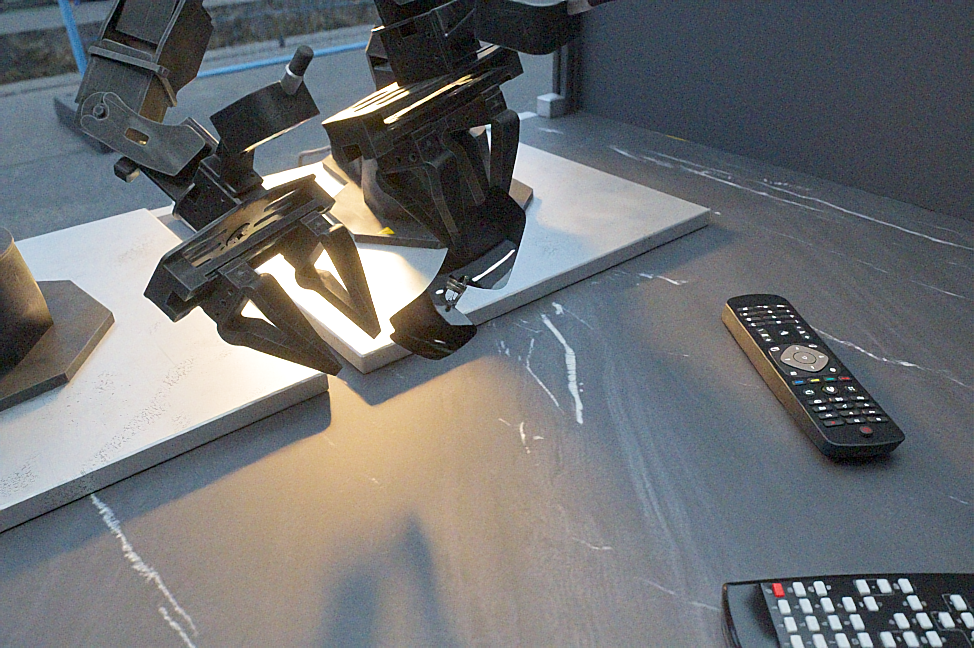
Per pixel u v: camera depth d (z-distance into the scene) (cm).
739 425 50.6
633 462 47.9
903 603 35.8
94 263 70.8
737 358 57.3
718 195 84.7
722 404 52.6
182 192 48.6
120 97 47.7
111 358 56.8
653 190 81.8
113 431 49.3
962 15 71.2
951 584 36.6
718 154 96.2
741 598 37.0
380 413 53.0
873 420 47.0
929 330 59.8
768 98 89.6
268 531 43.8
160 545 43.2
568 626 37.8
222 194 47.1
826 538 42.1
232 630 38.2
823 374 51.4
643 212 76.9
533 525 43.6
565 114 113.4
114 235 76.2
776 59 87.2
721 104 94.9
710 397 53.3
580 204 79.2
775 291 65.8
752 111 91.9
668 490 45.6
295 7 762.5
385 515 44.6
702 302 64.6
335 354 59.6
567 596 39.3
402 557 41.9
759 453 48.2
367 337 58.2
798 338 55.4
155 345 58.2
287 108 43.0
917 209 79.7
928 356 56.7
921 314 61.9
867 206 80.8
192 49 52.2
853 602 36.1
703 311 63.4
